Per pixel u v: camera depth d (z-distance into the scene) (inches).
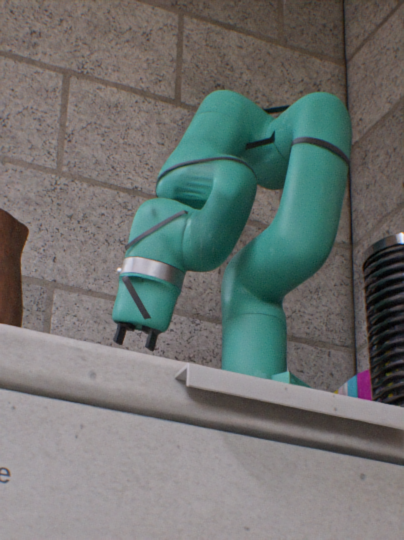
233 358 60.38
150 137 94.15
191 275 90.88
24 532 44.18
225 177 61.25
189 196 62.24
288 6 105.31
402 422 50.94
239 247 93.65
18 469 44.98
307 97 63.59
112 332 86.39
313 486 49.83
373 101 99.59
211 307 90.54
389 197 94.18
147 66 96.66
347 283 96.65
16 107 90.22
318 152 61.32
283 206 59.93
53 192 88.75
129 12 97.96
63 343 47.52
